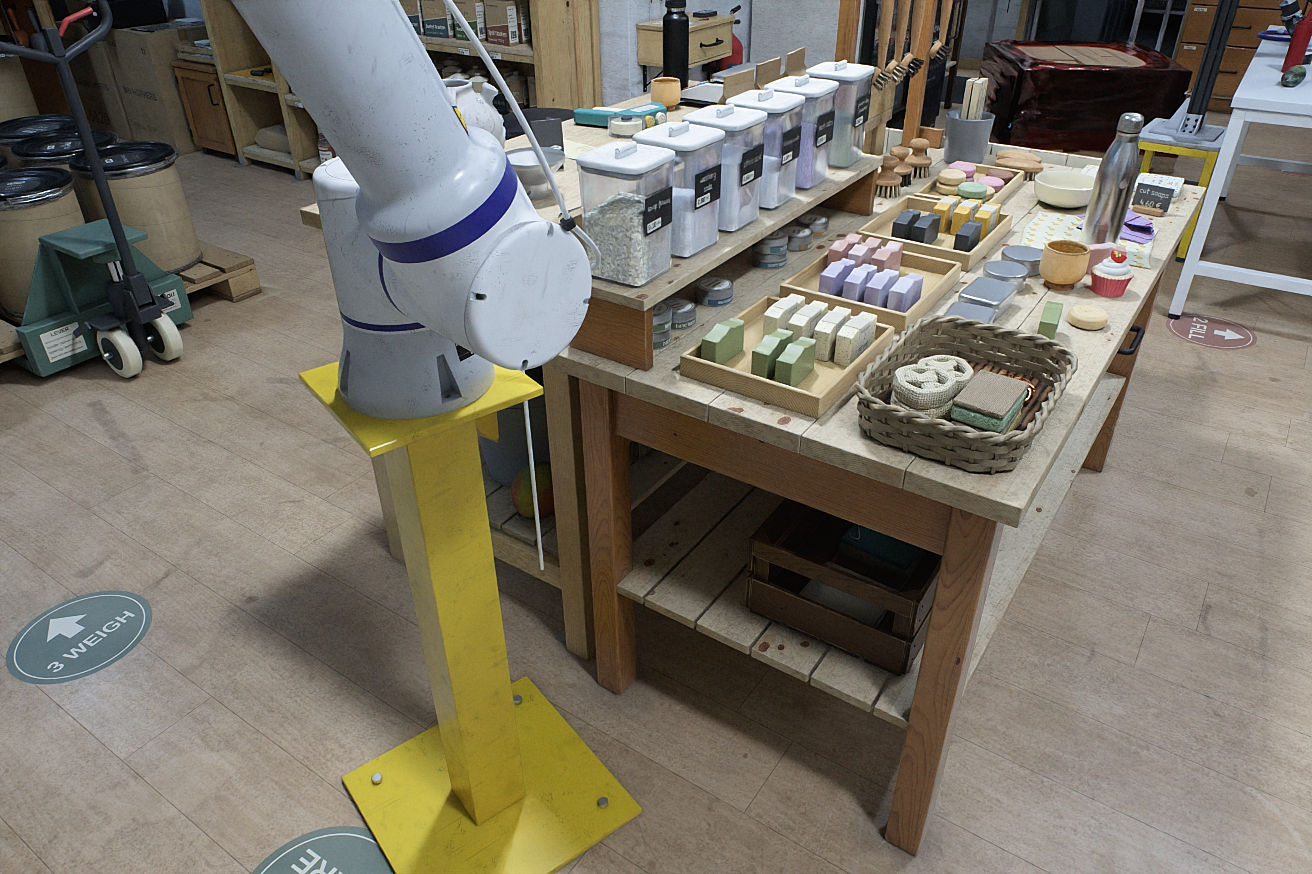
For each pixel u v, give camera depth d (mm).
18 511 2421
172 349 3067
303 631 2035
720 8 4270
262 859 1572
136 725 1818
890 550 1712
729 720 1814
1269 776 1692
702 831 1609
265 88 4707
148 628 2047
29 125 3726
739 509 1903
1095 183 1729
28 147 3432
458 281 884
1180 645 1972
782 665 1544
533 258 910
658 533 1838
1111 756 1733
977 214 1831
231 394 2937
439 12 3845
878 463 1202
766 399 1326
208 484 2516
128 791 1690
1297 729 1781
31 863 1570
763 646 1574
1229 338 3198
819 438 1247
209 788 1694
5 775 1722
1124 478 2496
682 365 1389
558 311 961
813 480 1337
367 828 1621
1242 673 1903
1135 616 2048
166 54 5076
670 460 2187
